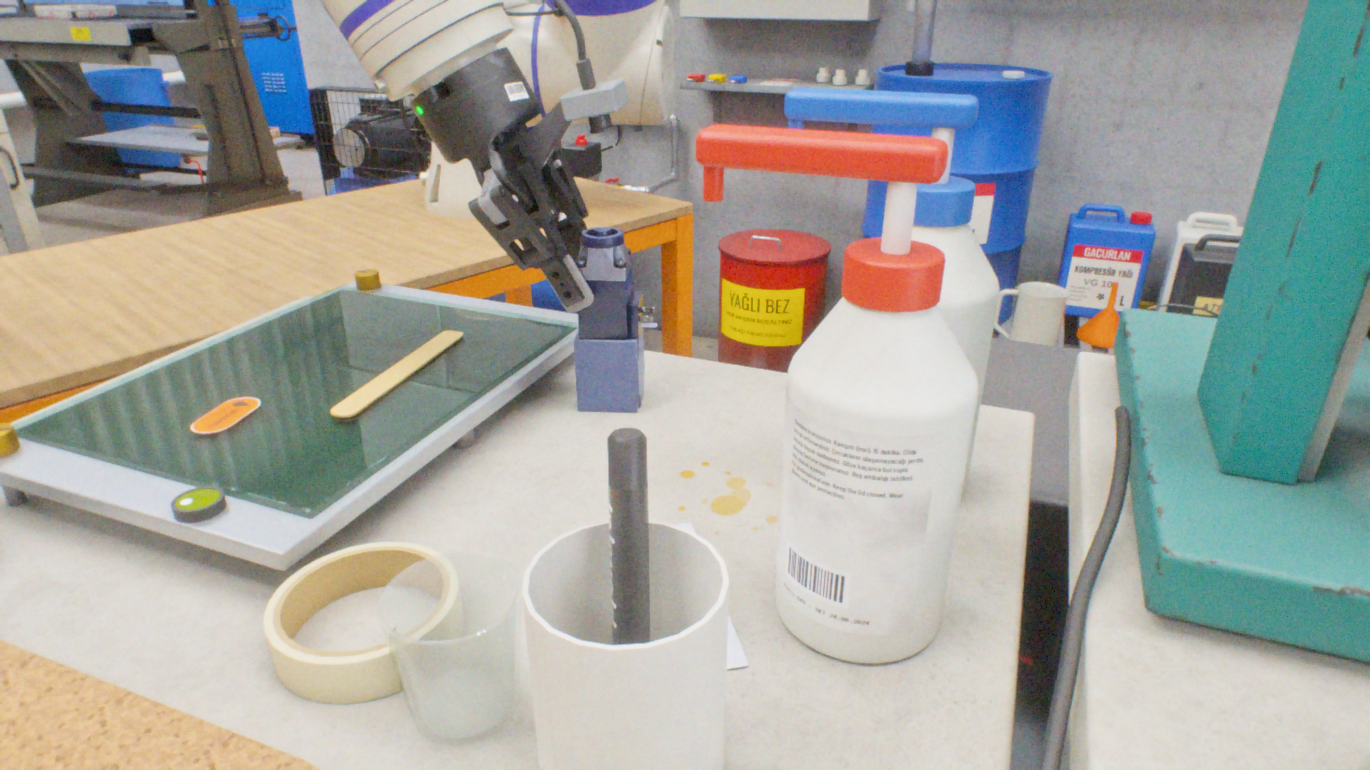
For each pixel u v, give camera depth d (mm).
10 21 3803
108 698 389
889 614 397
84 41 3685
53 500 543
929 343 359
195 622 441
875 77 2335
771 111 2477
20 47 3916
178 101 5844
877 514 374
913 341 357
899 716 384
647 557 338
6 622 441
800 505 395
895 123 470
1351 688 332
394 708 389
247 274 1018
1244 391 380
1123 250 2089
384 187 1422
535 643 301
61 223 4166
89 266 1048
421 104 552
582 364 632
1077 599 373
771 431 621
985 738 373
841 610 400
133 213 4333
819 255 2294
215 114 3954
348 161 2583
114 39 3617
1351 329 360
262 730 378
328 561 447
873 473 365
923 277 351
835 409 362
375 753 367
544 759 327
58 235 3978
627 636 342
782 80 2375
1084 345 2029
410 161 2742
